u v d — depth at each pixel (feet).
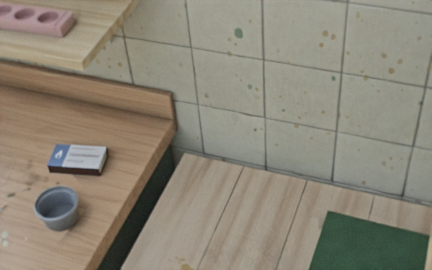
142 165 4.262
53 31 3.456
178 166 4.591
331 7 3.539
